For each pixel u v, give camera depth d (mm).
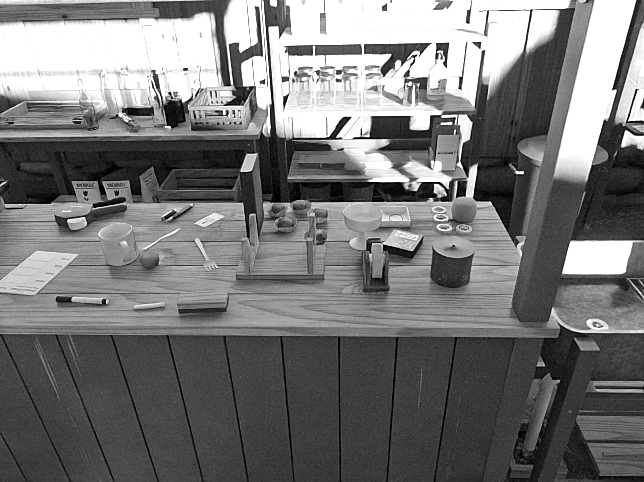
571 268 1719
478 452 1447
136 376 1336
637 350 1339
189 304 1235
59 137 2653
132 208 1746
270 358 1284
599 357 1359
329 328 1195
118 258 1422
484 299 1268
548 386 1696
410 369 1286
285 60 2886
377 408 1366
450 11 2751
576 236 3022
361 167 2877
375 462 1488
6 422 1455
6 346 1299
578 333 1314
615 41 862
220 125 2659
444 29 2622
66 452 1518
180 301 1240
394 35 2506
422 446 1442
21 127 2769
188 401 1380
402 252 1437
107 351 1292
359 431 1418
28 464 1556
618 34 857
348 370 1296
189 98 2913
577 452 1895
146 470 1550
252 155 1555
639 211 3479
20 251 1521
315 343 1251
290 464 1508
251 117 2797
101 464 1543
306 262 1399
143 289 1340
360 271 1386
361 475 1523
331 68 2774
